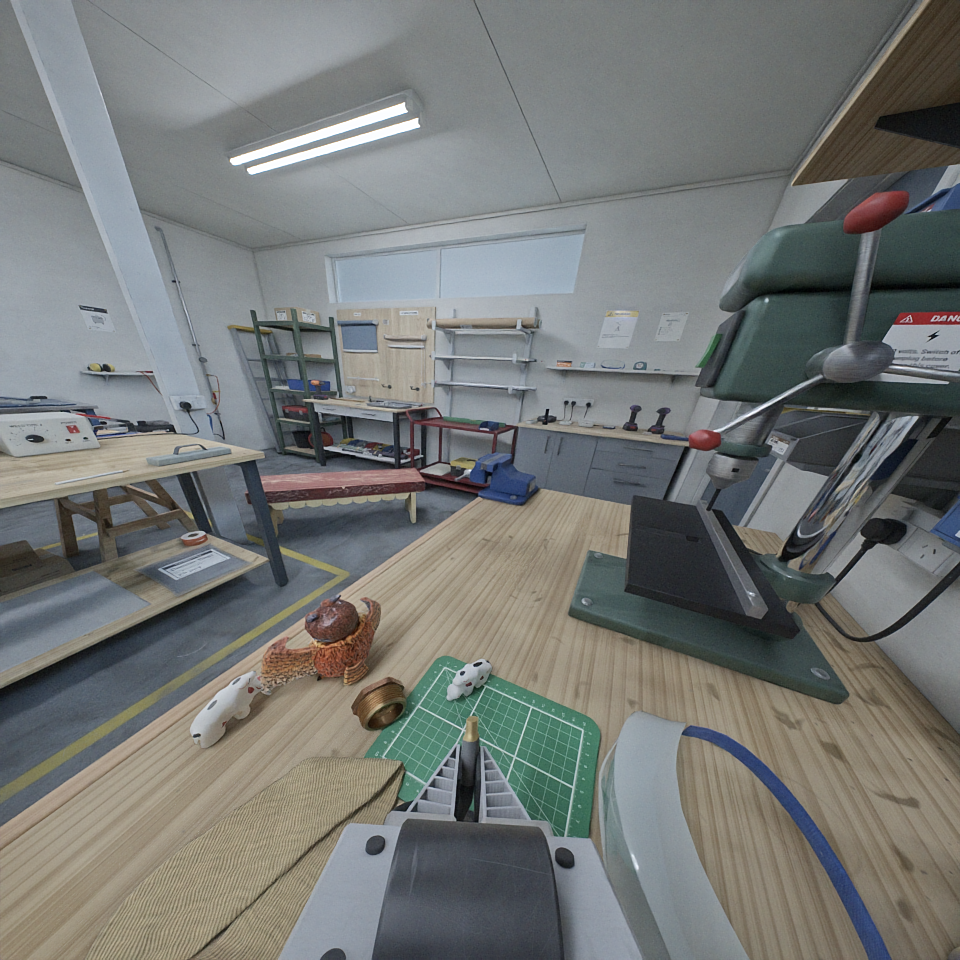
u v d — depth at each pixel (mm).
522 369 2538
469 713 306
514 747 280
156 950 174
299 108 1436
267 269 3280
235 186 2108
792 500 727
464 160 1718
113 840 215
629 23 1020
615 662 375
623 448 2072
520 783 255
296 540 1941
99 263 2422
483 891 80
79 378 2494
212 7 1045
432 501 2653
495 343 2624
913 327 231
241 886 196
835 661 395
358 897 86
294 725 289
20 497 748
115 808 230
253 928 182
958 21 290
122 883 197
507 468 869
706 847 228
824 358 245
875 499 307
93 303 2450
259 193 2177
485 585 499
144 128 1620
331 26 1082
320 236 2837
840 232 228
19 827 218
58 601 1130
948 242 211
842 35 1018
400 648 376
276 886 198
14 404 2010
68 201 2226
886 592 440
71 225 2265
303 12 1044
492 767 167
